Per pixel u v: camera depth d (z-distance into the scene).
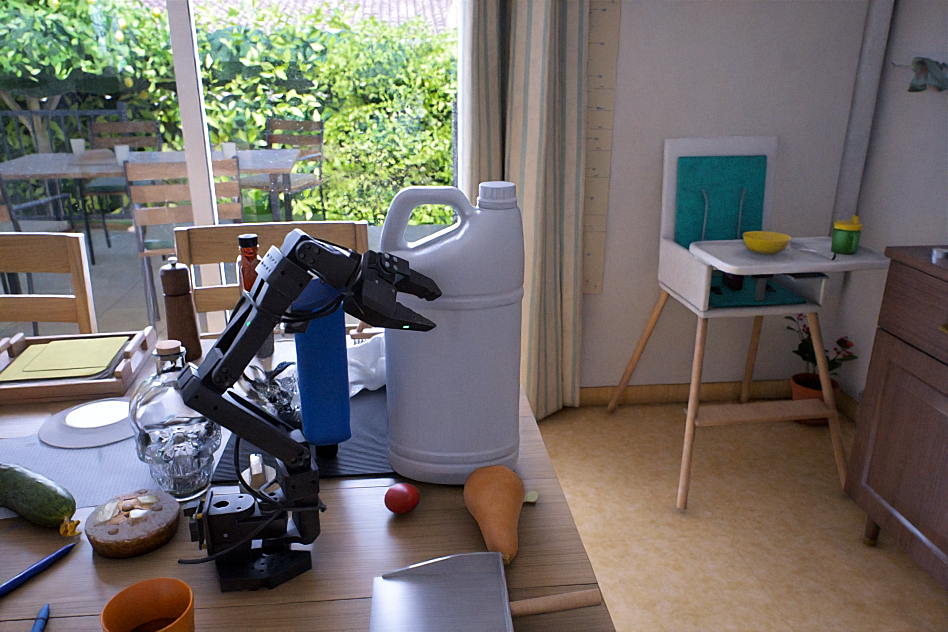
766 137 2.339
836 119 2.514
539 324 2.455
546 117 2.177
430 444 0.869
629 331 2.715
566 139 2.337
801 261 1.930
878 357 1.833
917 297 1.687
